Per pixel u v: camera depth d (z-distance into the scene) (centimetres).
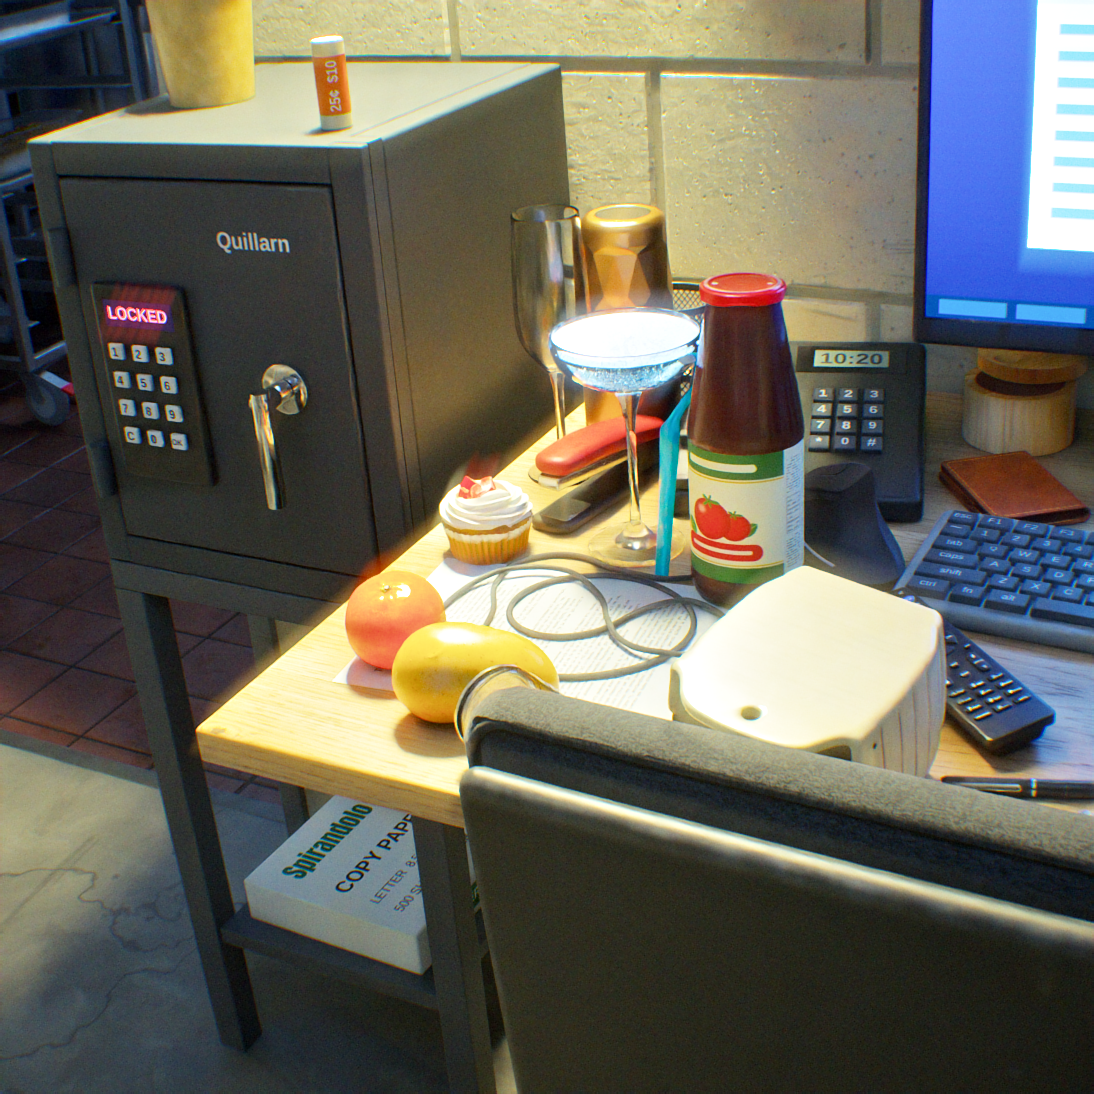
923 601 100.5
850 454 119.7
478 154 131.6
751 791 63.1
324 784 94.3
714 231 144.0
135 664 152.5
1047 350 114.9
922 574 104.7
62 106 478.3
